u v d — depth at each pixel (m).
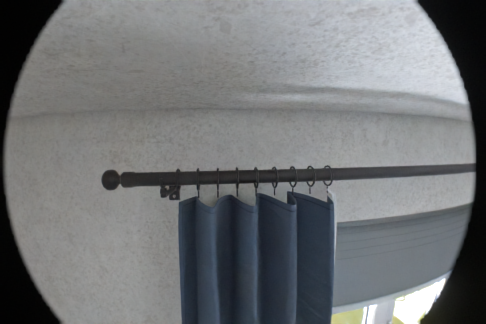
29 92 0.300
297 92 0.392
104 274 0.497
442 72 0.255
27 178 0.470
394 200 0.574
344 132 0.552
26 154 0.468
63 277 0.484
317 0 0.149
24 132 0.466
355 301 0.710
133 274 0.504
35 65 0.213
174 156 0.509
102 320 0.497
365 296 0.714
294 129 0.538
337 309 0.694
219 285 0.441
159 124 0.504
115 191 0.496
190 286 0.455
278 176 0.419
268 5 0.157
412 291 0.730
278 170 0.426
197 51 0.232
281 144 0.535
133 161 0.499
